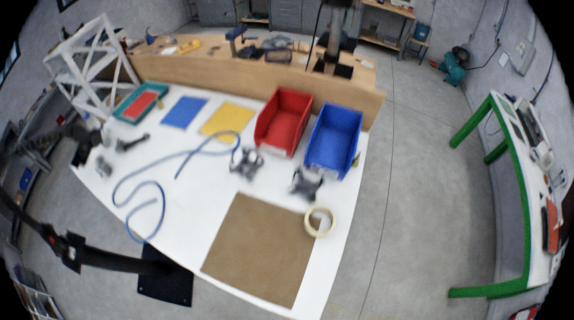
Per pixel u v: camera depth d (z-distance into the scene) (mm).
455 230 1361
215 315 1107
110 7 2027
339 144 751
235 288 493
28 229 1175
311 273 517
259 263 533
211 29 3633
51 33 1111
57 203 1479
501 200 1339
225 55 1157
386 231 1418
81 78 674
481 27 1748
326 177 681
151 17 3065
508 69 1281
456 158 1780
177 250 546
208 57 778
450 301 1031
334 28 637
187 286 1197
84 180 674
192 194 650
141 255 1292
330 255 543
